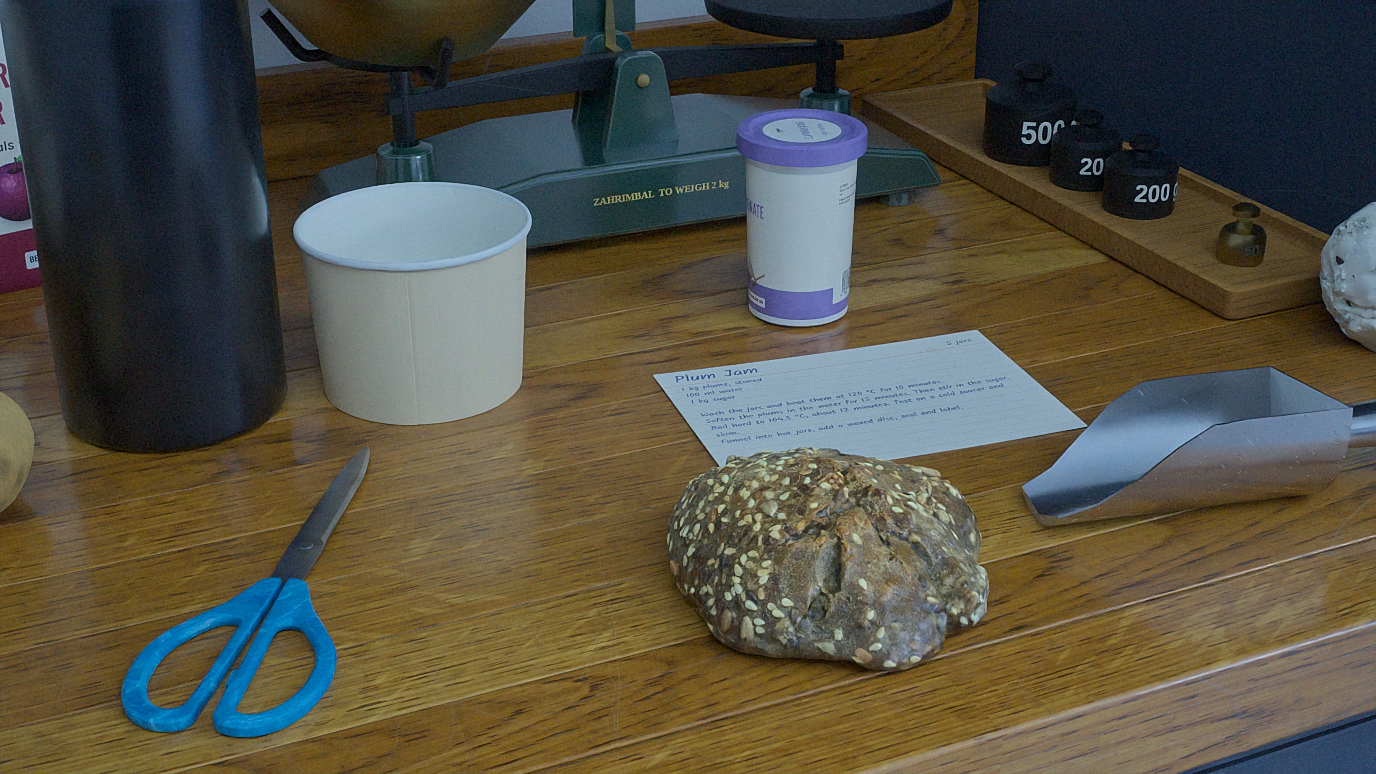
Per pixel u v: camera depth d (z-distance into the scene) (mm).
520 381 809
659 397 799
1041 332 859
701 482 665
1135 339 852
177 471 740
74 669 616
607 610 648
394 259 834
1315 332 858
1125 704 603
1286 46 959
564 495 721
